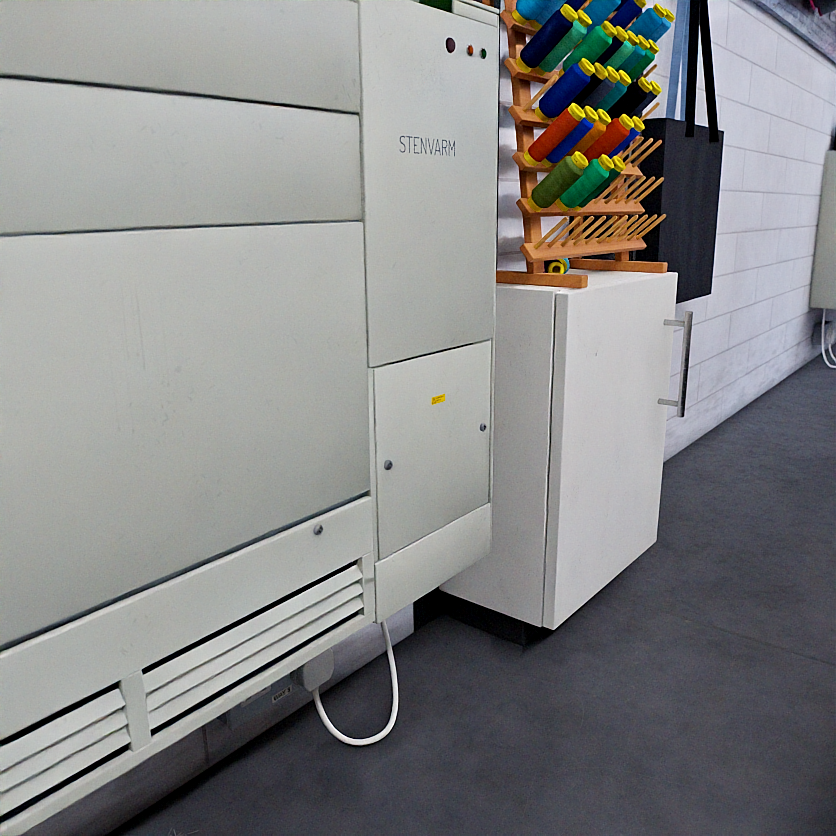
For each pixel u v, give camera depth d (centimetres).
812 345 306.1
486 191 75.9
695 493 167.9
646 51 104.6
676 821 77.8
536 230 98.4
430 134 67.7
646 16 106.7
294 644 64.9
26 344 43.2
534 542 103.4
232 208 53.1
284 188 56.4
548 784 83.5
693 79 145.0
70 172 43.7
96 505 48.4
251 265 54.9
